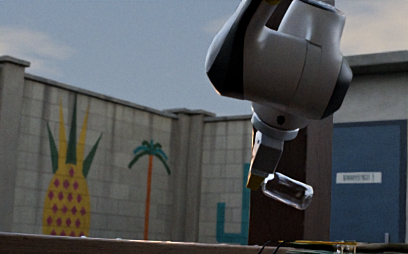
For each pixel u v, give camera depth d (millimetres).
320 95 914
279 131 1054
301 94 915
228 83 915
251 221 1664
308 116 944
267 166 1053
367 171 6411
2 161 7743
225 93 933
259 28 892
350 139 6547
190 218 10353
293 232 1600
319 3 983
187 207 10409
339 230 6475
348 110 6643
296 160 1623
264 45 906
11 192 7826
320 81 909
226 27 918
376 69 6395
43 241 960
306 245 1350
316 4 972
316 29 950
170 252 1184
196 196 10360
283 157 1642
